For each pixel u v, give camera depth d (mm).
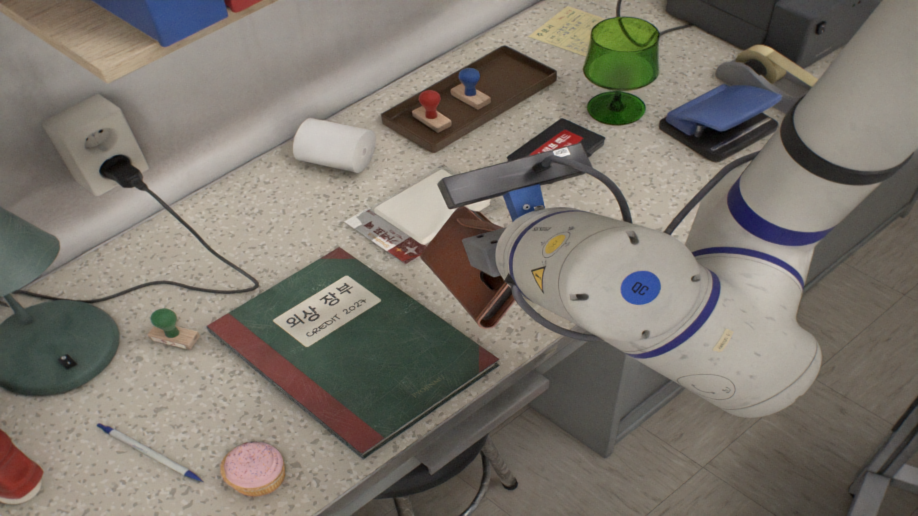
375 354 1198
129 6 828
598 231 781
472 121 1438
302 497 1103
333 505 1100
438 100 1415
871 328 2069
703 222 912
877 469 1710
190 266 1319
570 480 1886
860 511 1681
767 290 842
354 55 1438
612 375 1633
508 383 1203
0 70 1079
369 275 1274
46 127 1156
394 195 1383
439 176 1378
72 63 1134
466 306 1034
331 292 1260
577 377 1733
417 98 1487
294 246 1333
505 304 1015
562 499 1862
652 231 770
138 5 812
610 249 758
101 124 1163
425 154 1430
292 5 1295
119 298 1291
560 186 1379
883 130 715
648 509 1842
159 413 1180
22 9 885
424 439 1146
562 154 930
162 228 1364
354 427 1136
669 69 1521
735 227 872
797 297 866
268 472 1078
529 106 1483
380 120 1479
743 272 849
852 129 725
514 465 1911
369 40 1438
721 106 1377
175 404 1186
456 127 1457
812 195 794
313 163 1429
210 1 839
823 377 2001
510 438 1948
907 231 2227
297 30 1331
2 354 1222
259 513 1093
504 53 1554
